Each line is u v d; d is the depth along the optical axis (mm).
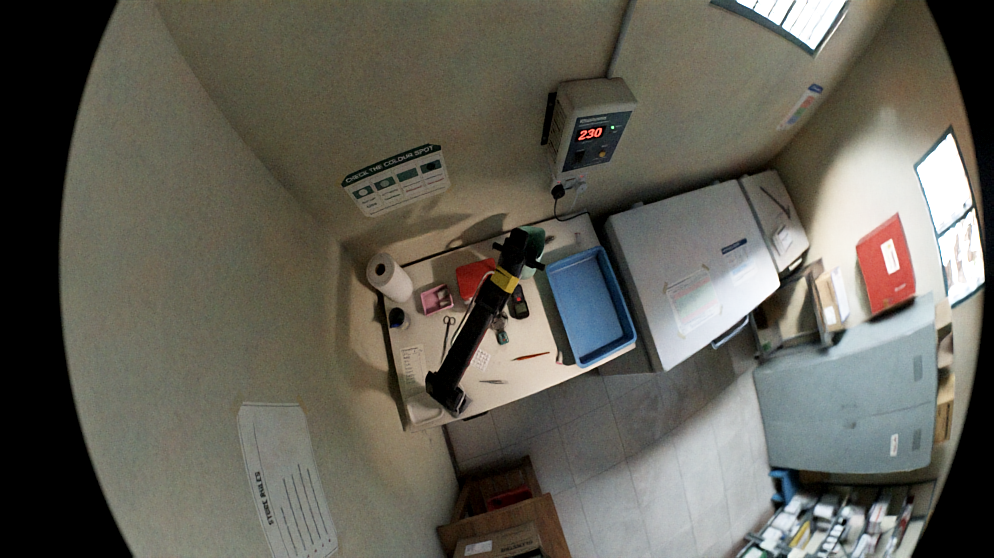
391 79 471
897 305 617
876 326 761
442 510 1033
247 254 380
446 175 798
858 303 1002
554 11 457
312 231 679
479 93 591
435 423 977
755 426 1737
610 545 1453
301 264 591
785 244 1252
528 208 1156
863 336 847
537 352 1092
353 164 612
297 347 497
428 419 971
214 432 194
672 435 1724
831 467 886
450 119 627
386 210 823
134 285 96
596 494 1583
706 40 578
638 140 966
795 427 1338
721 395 1824
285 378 422
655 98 775
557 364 1082
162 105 126
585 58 585
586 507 1551
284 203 544
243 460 232
